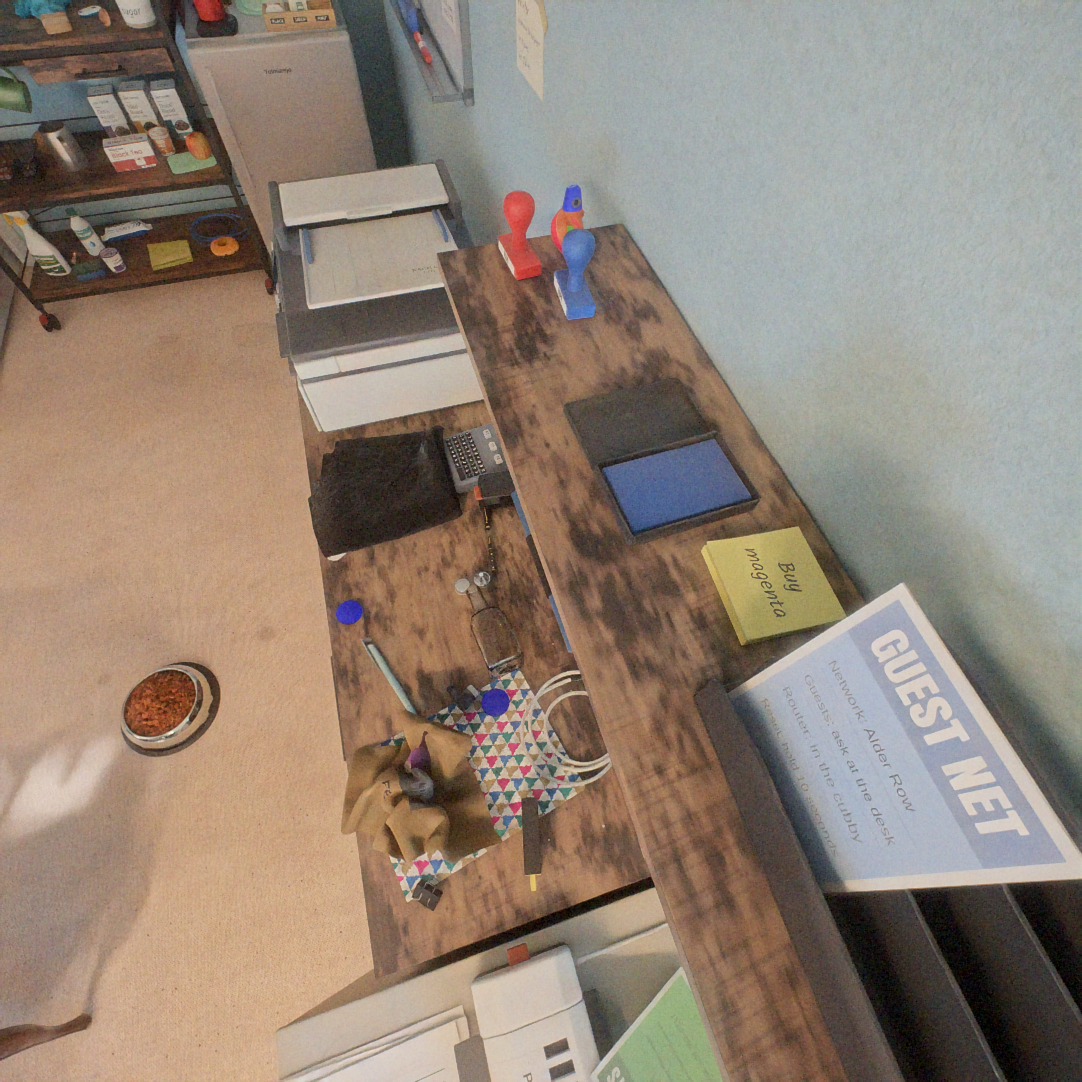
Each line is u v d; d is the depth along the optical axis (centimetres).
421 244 99.1
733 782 33.6
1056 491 27.2
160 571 172.6
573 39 65.3
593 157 67.9
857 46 31.5
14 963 124.3
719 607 40.6
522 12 78.1
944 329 30.7
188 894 131.5
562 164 78.0
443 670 84.5
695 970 30.1
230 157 189.4
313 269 94.2
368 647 84.8
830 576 42.1
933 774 23.5
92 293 218.3
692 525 43.2
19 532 178.1
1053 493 27.4
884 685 25.2
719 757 34.9
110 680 155.7
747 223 44.0
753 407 49.2
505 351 53.2
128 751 146.7
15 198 187.8
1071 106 23.1
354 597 90.0
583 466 46.7
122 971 124.1
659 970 68.7
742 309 47.3
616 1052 60.2
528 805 69.9
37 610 165.3
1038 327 26.2
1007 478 29.3
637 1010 66.7
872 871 26.7
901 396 34.3
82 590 168.8
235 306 233.8
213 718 151.0
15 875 132.5
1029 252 25.8
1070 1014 22.2
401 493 96.4
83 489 186.8
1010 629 31.2
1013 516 29.5
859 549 41.0
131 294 235.8
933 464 33.4
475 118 118.5
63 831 137.2
